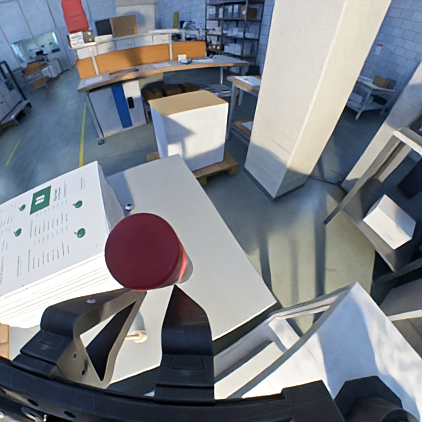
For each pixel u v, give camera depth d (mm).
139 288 82
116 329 89
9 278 171
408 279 967
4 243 201
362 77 3161
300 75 797
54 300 229
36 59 5664
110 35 1553
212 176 1701
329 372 262
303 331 906
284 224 1390
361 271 1123
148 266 86
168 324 62
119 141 2088
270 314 915
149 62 2087
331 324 325
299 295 1049
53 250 204
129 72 1735
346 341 297
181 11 5427
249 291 331
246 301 319
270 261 1202
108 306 80
